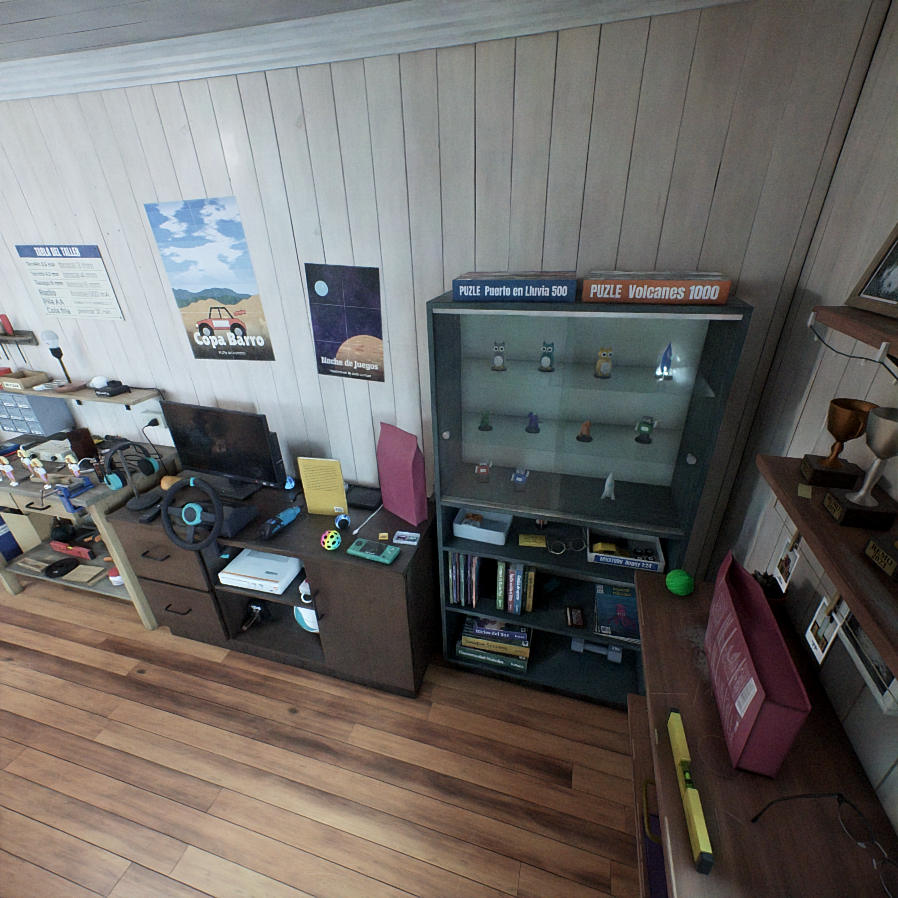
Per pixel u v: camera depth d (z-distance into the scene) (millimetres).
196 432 1898
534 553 1577
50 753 1705
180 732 1754
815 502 778
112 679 1970
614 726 1727
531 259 1402
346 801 1528
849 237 1017
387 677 1776
